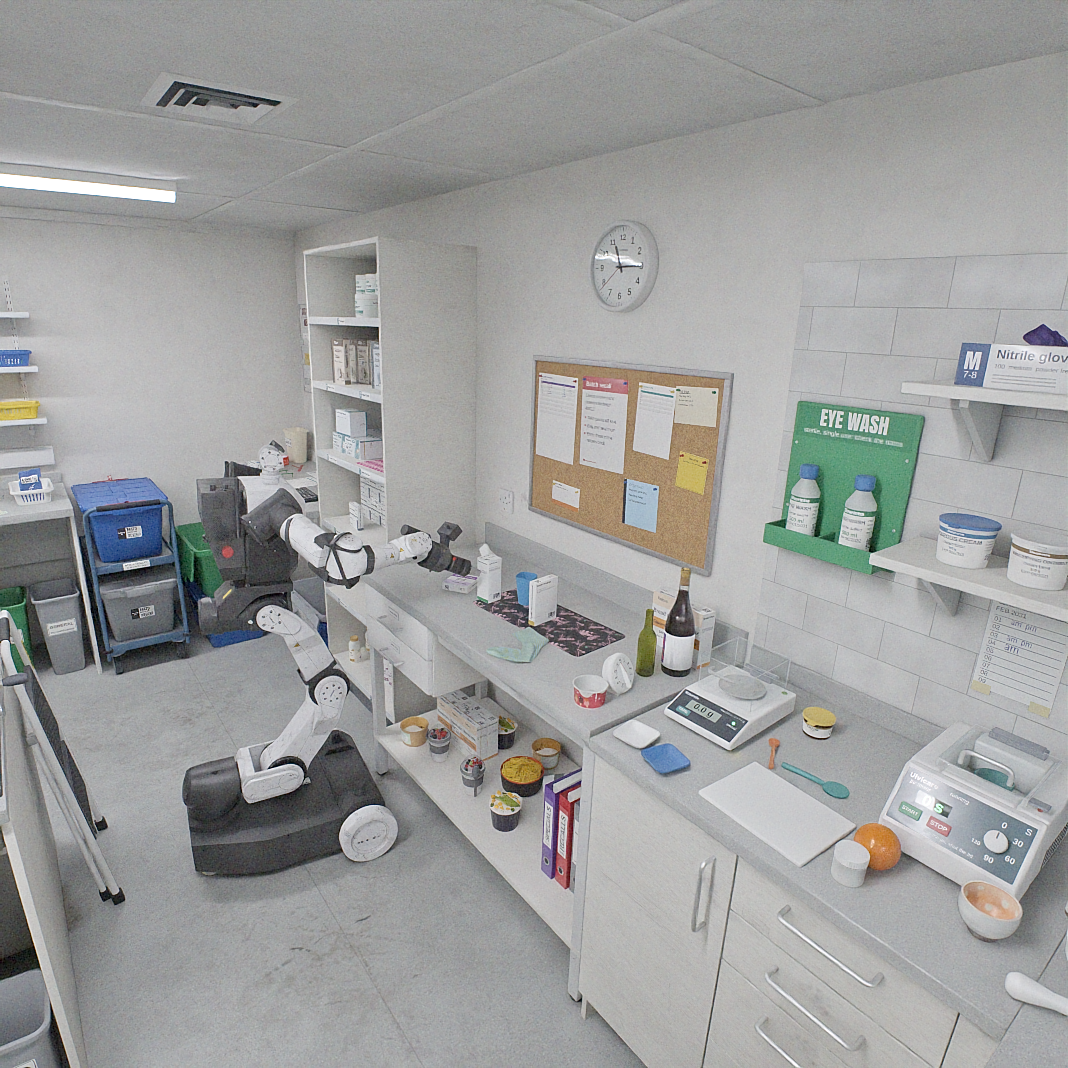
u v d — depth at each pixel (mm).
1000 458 1330
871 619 1600
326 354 3101
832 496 1615
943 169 1329
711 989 1385
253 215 3451
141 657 3710
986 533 1248
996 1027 911
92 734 3013
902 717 1569
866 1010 1097
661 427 2015
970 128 1280
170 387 3906
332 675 2332
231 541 2022
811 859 1195
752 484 1811
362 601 3248
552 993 1907
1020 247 1250
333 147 2015
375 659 2645
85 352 3608
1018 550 1195
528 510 2635
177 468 4042
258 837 2224
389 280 2441
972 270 1314
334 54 1302
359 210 3229
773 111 1566
